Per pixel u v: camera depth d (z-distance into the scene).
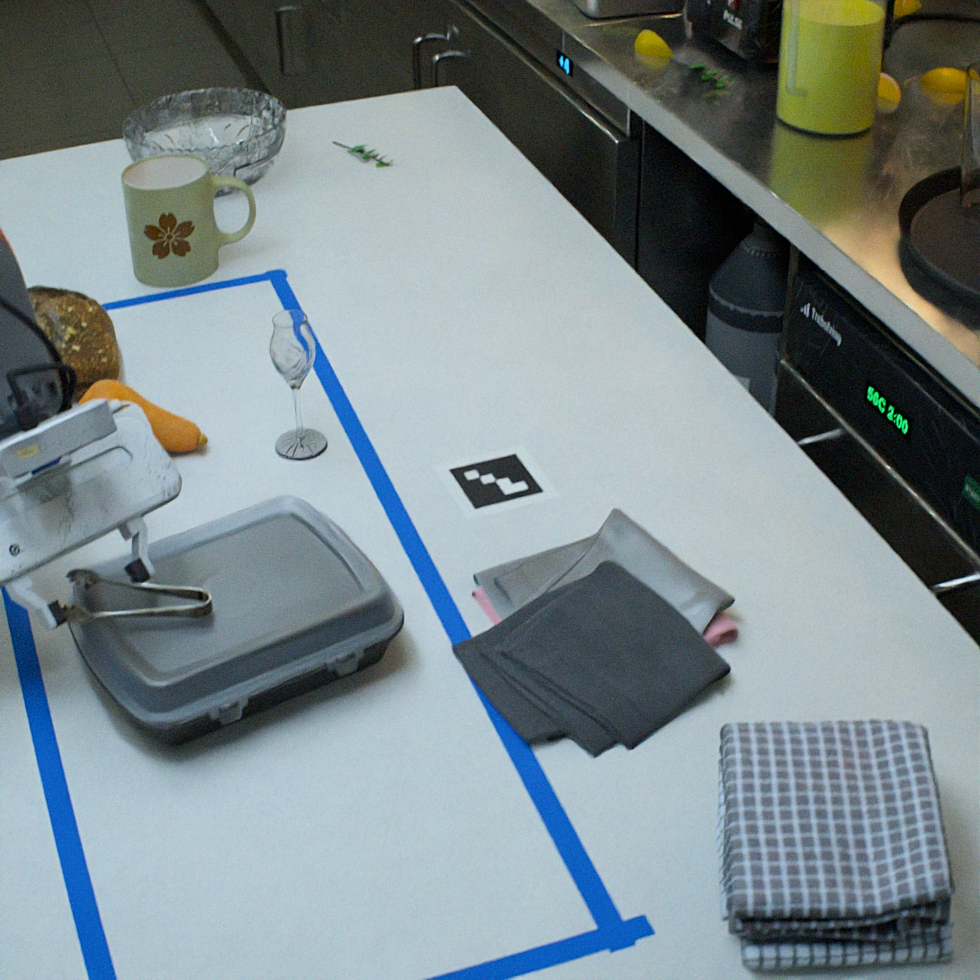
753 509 1.373
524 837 1.068
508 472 1.421
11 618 1.258
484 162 1.975
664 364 1.572
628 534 1.297
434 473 1.422
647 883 1.033
